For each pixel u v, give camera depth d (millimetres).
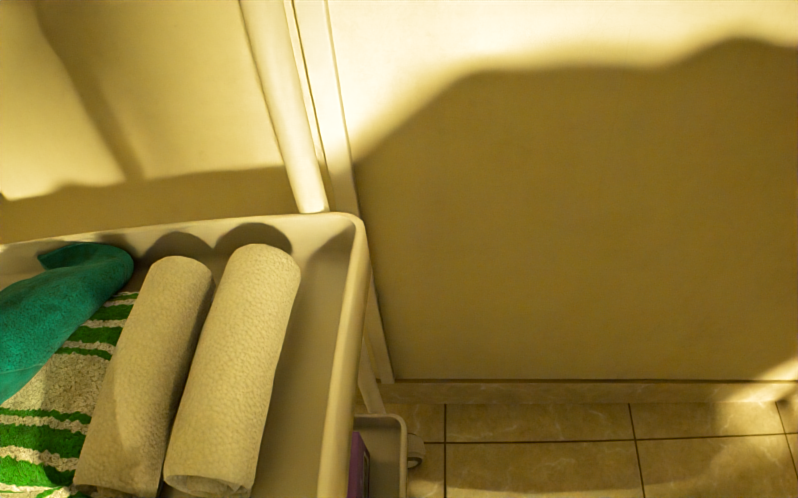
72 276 240
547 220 457
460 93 331
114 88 284
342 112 329
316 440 252
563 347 673
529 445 783
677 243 485
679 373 754
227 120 330
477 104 341
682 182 410
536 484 750
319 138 358
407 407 802
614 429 806
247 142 352
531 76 319
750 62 296
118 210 394
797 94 315
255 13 171
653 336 653
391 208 436
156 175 366
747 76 307
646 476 767
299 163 252
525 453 775
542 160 392
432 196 425
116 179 361
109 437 194
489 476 752
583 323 621
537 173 405
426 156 384
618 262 514
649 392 796
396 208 436
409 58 302
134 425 203
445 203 434
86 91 279
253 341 231
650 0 262
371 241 474
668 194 424
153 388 217
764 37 276
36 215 378
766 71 301
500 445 779
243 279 243
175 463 191
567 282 545
